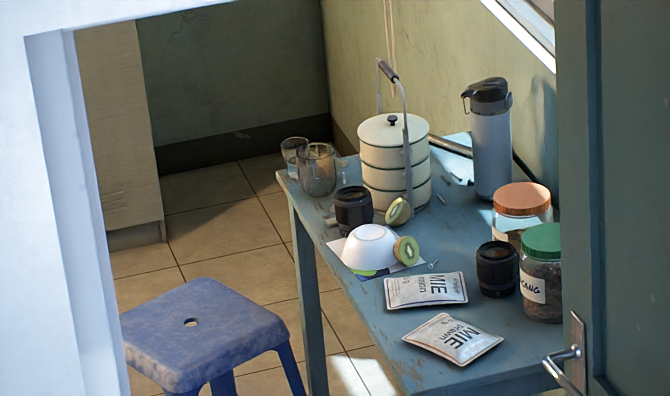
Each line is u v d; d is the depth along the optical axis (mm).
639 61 2401
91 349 1539
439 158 4042
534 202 3520
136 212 5206
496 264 3474
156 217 5230
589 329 2742
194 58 5525
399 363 3353
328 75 5634
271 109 5669
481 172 3815
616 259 2621
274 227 5325
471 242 3712
